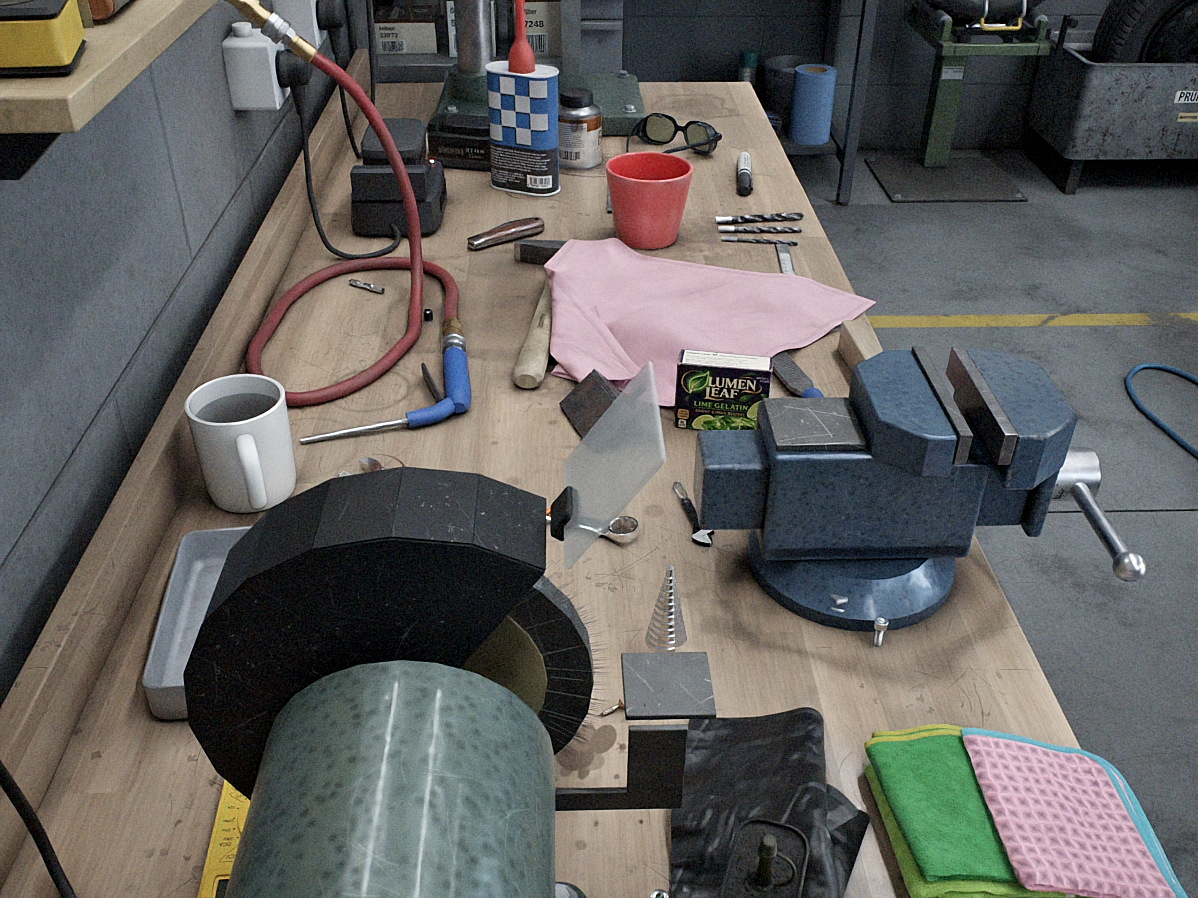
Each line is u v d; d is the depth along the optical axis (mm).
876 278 3391
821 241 1428
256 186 1371
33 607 782
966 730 715
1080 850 653
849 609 834
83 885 658
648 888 658
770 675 801
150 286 1013
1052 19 4077
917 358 852
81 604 771
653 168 1428
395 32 2050
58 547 822
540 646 560
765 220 1481
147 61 691
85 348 873
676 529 939
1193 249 3577
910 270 3439
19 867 668
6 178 696
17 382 763
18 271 766
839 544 843
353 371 1152
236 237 1284
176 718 760
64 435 834
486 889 414
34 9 587
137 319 980
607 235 1441
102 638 802
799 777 674
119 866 669
